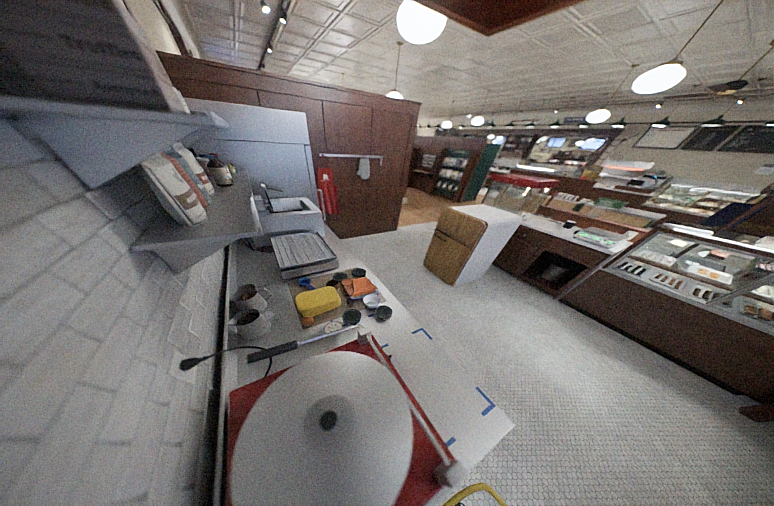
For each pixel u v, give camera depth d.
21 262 0.260
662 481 1.032
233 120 1.222
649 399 1.383
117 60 0.332
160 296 0.503
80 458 0.248
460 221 1.901
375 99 2.113
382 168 2.715
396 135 2.494
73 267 0.322
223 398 0.533
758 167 5.006
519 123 8.911
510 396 1.339
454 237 2.029
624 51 3.119
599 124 6.954
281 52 4.159
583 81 4.482
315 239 1.366
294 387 0.445
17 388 0.219
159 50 1.443
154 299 0.475
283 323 0.853
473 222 1.779
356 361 0.511
